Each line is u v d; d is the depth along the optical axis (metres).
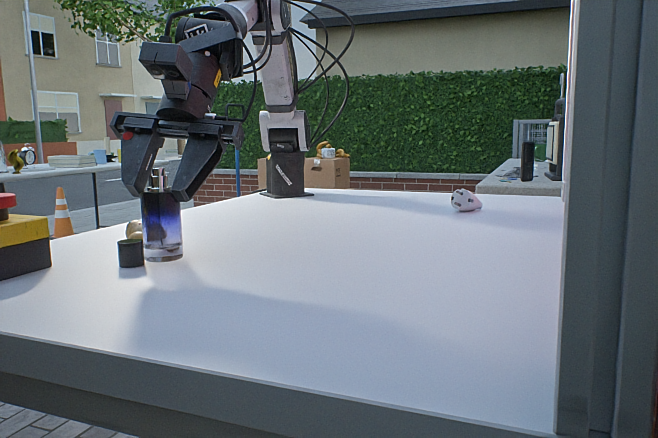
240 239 0.715
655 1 0.217
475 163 4.942
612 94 0.235
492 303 0.448
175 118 0.627
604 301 0.249
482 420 0.272
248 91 5.673
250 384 0.320
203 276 0.540
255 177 5.611
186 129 0.639
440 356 0.347
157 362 0.346
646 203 0.229
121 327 0.405
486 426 0.269
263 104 5.632
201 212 0.947
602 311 0.250
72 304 0.459
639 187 0.229
